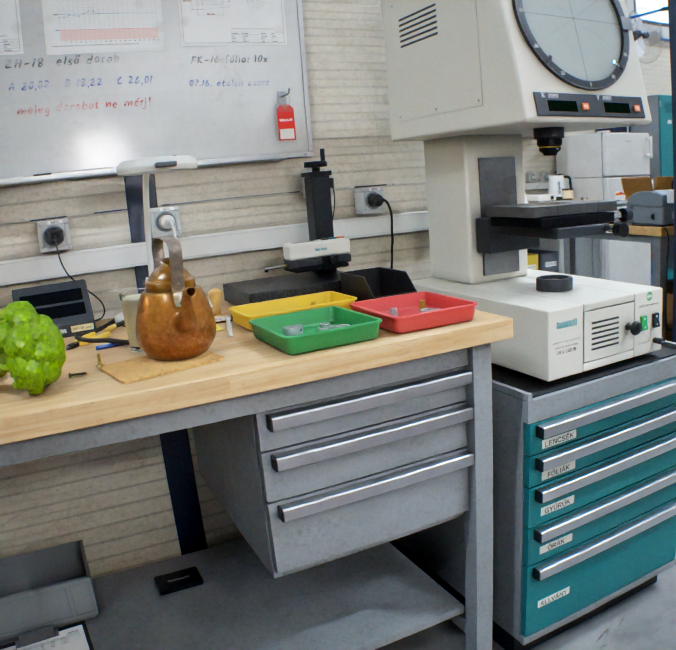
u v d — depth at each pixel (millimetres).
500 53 1306
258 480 1165
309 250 1581
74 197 1578
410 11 1560
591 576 1517
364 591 1528
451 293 1645
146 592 1564
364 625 1399
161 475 1795
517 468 1382
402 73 1645
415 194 2018
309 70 1800
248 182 1777
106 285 1650
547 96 1300
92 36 1518
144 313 1085
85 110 1544
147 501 1787
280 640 1365
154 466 1782
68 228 1540
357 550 1276
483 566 1377
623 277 5401
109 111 1570
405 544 1922
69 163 1548
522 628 1452
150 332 1079
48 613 1405
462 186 1675
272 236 1791
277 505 1157
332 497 1180
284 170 1818
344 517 1225
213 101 1684
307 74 1799
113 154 1593
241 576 1623
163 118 1634
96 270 1595
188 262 1738
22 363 926
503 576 1486
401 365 1214
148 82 1601
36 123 1496
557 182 5311
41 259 1529
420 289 1773
